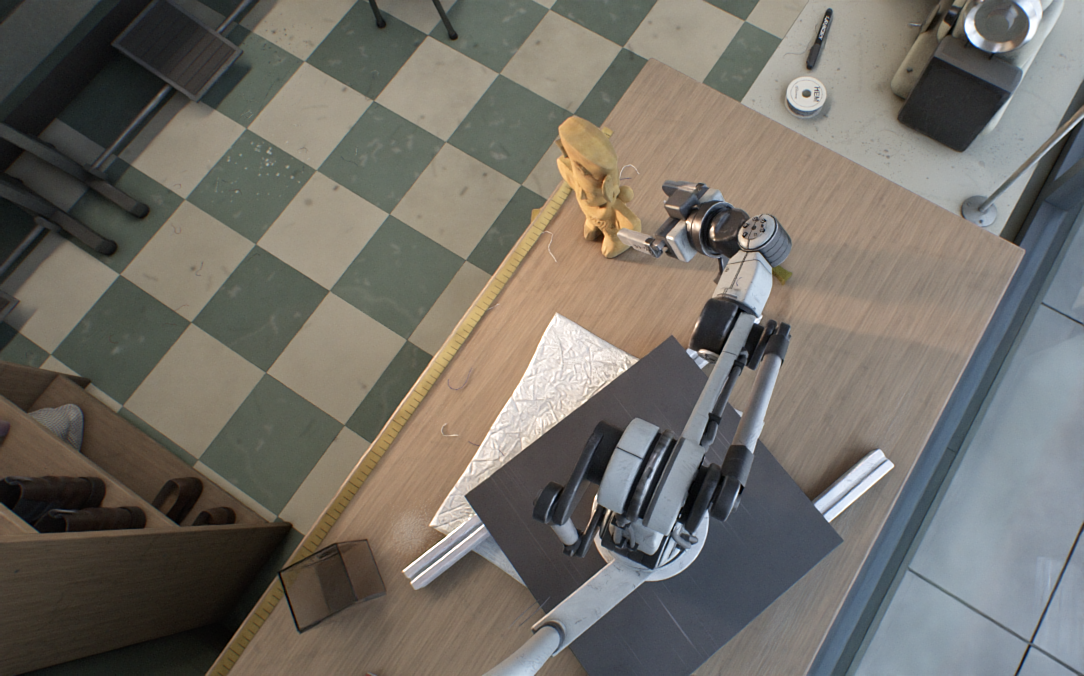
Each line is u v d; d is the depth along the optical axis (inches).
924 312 34.05
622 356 33.76
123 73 80.77
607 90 78.67
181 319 72.49
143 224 75.52
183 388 70.51
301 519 66.78
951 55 36.54
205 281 73.57
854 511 31.63
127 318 72.66
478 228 74.48
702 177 36.27
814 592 30.75
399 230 74.63
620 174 36.39
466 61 80.13
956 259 34.75
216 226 75.25
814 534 29.99
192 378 70.76
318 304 72.59
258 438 68.97
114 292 73.48
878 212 35.52
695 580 29.60
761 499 30.43
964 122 39.63
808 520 30.15
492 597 30.99
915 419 32.67
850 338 33.79
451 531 31.75
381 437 32.96
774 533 30.04
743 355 20.14
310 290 73.02
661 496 14.08
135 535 47.17
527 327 34.30
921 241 35.05
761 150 36.61
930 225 35.27
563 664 30.20
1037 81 43.64
